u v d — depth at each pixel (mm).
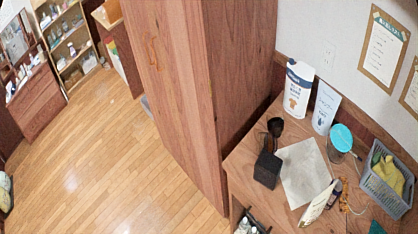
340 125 819
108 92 2726
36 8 1819
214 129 944
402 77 515
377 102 673
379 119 692
